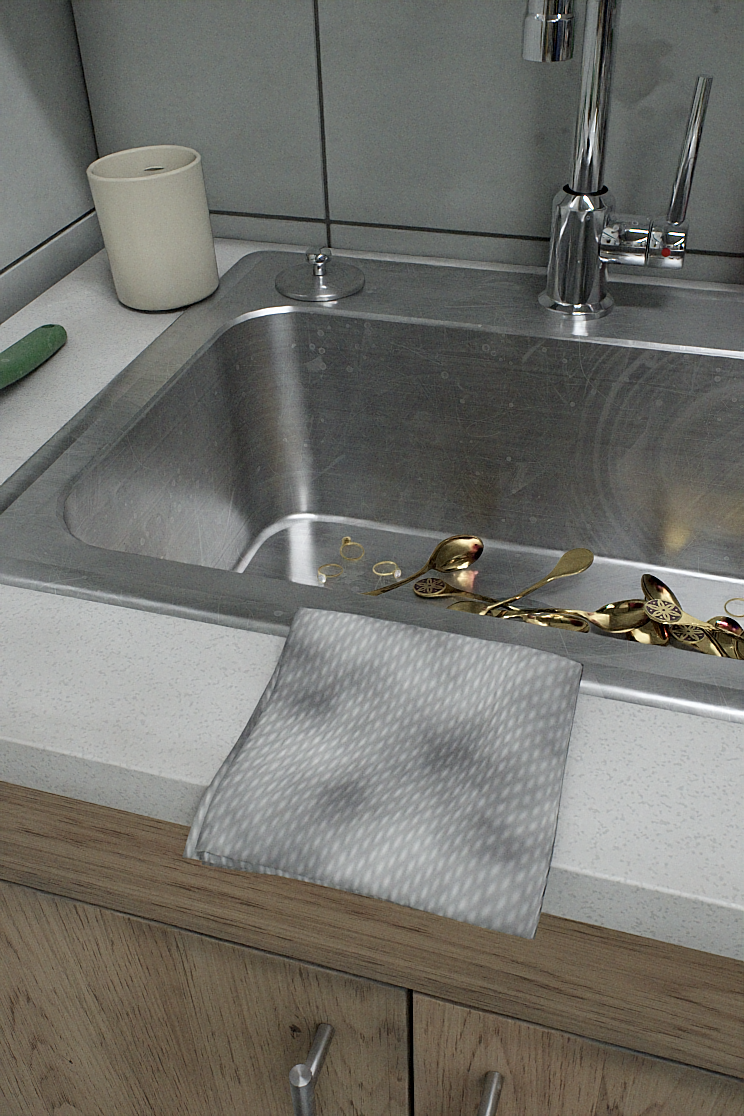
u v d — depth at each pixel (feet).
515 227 2.686
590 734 1.433
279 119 2.706
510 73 2.478
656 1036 1.635
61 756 1.442
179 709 1.492
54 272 2.820
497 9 2.408
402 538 2.751
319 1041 1.887
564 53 1.597
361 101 2.617
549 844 1.271
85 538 2.005
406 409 2.600
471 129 2.578
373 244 2.826
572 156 2.294
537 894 1.228
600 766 1.388
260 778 1.357
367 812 1.311
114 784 1.443
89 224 2.942
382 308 2.523
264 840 1.307
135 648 1.597
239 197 2.863
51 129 2.710
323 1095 2.081
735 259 2.571
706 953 1.484
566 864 1.268
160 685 1.532
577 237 2.343
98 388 2.260
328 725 1.434
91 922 1.956
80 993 2.139
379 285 2.632
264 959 1.849
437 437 2.615
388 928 1.681
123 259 2.477
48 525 1.847
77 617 1.659
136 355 2.379
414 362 2.528
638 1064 1.694
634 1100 1.759
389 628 1.533
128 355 2.380
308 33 2.562
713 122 2.410
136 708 1.496
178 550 2.367
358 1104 2.059
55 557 1.772
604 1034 1.674
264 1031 2.001
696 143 2.211
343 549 2.720
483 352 2.463
